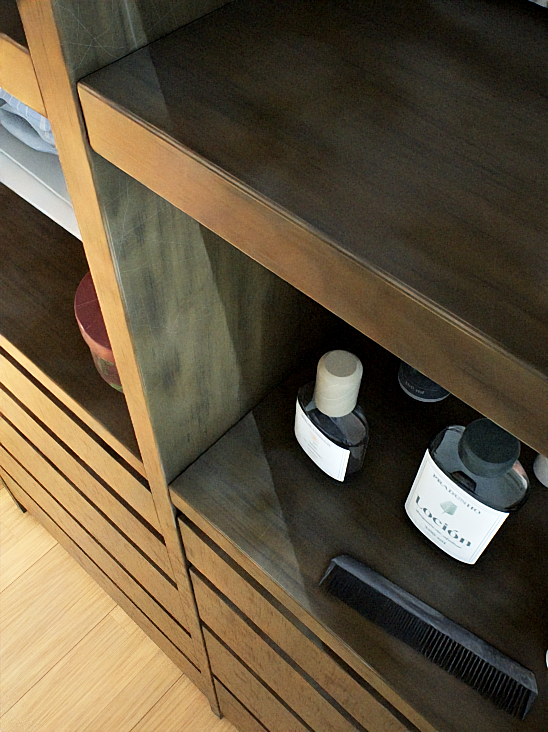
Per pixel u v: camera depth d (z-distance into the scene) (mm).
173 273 366
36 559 1457
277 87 252
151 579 844
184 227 351
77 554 1273
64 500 952
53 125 281
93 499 782
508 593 470
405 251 204
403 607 461
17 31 269
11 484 1330
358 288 209
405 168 226
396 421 549
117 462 584
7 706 1292
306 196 217
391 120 242
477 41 273
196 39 269
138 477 575
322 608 462
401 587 471
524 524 500
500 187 222
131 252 330
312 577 474
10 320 599
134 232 324
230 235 241
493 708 428
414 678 437
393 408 556
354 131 237
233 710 1076
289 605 480
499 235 209
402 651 447
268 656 640
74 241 657
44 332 592
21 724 1276
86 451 645
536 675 440
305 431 497
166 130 235
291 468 522
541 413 187
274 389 564
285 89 251
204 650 890
